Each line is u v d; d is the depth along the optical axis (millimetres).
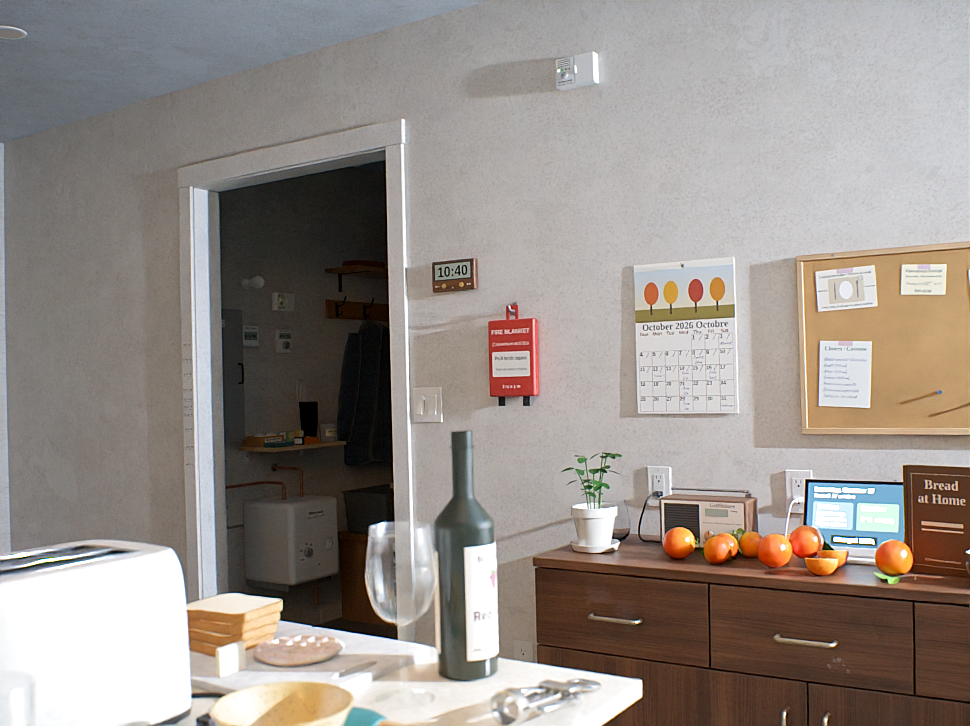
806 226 2525
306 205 5098
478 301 3094
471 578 1150
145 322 4012
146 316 4008
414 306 3234
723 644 2197
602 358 2853
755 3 2595
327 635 1280
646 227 2775
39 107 4057
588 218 2877
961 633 1920
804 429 2511
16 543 4564
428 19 3202
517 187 3013
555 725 995
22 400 4526
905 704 1978
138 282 4038
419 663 1229
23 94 3865
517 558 3015
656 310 2753
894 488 2263
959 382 2309
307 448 4685
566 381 2919
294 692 960
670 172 2734
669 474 2732
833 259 2474
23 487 4525
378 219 5600
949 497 2083
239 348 4536
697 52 2687
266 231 4849
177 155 3901
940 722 1940
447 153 3159
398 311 3250
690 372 2696
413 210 3236
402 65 3262
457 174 3138
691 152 2699
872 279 2420
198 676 1153
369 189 5539
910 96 2379
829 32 2487
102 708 924
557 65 2894
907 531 2153
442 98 3170
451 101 3150
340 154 3390
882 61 2415
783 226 2558
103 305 4172
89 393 4230
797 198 2537
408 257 3248
